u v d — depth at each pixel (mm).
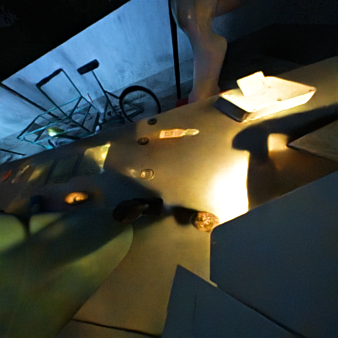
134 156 229
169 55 1672
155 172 190
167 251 125
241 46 1675
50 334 53
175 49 1073
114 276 128
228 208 129
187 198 150
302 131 150
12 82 1758
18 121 2497
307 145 110
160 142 227
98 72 1771
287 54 1443
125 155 239
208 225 98
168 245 128
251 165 147
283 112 175
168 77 1979
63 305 57
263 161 145
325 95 168
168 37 1482
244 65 1739
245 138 171
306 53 1276
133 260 131
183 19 244
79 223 91
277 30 1463
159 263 122
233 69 1778
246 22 1437
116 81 1936
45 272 55
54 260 60
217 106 224
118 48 1526
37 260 55
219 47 278
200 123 220
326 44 1121
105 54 1570
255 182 135
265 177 134
